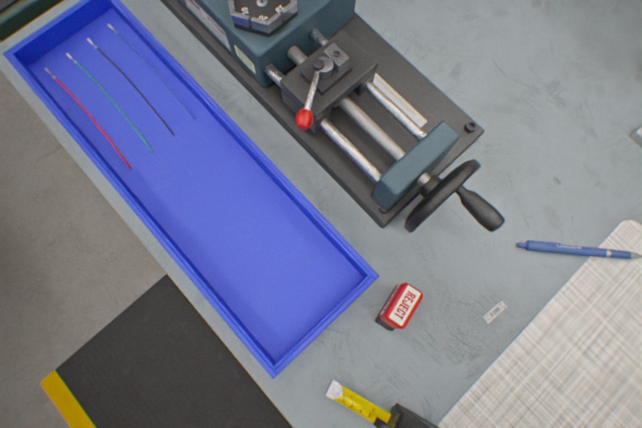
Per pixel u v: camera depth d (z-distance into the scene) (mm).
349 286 452
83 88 509
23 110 1495
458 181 375
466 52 531
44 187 1423
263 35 436
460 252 466
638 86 521
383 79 496
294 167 490
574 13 548
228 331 443
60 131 499
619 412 424
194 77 519
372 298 453
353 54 431
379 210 453
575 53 532
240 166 485
